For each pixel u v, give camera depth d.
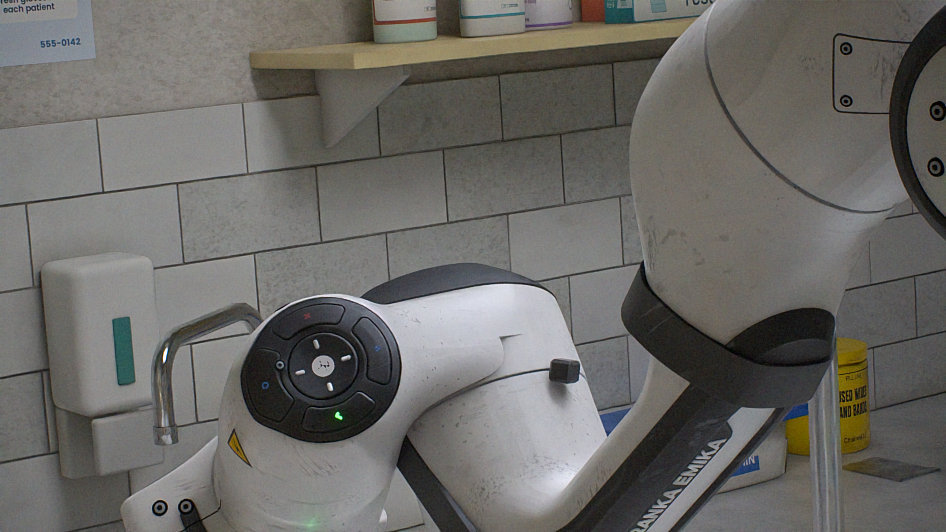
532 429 0.985
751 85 0.811
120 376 2.483
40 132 2.509
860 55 0.780
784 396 0.878
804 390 0.884
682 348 0.870
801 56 0.793
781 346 0.860
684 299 0.866
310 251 2.741
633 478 0.910
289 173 2.714
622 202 3.041
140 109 2.594
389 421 0.952
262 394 0.950
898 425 3.272
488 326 1.000
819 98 0.794
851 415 3.108
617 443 0.916
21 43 2.494
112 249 2.576
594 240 3.017
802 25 0.792
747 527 2.768
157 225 2.609
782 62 0.799
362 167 2.778
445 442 0.993
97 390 2.472
